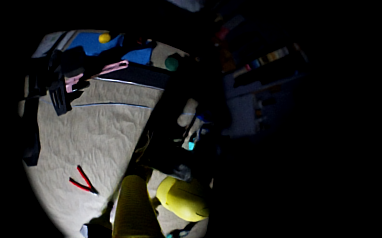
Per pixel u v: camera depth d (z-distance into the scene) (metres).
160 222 0.291
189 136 0.460
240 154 1.335
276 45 0.987
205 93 0.571
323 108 0.406
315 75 0.417
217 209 1.197
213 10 2.042
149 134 0.288
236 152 1.419
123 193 0.172
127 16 1.064
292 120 0.934
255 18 1.172
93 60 0.237
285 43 0.807
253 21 1.253
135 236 0.057
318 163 0.375
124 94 0.328
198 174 0.455
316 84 0.477
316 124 0.525
